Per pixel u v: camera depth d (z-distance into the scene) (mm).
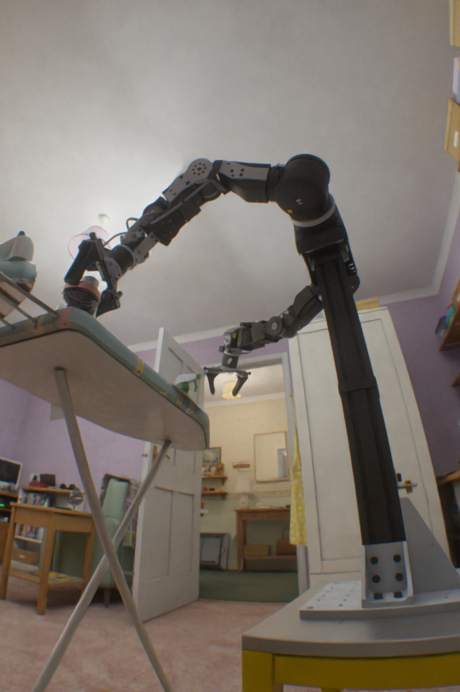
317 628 270
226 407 5090
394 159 1796
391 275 2694
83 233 1879
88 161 1807
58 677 735
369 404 484
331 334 568
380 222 2218
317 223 637
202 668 950
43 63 1296
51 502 2768
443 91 1409
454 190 1931
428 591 313
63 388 563
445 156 1740
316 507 1733
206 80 1451
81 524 1831
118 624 1403
